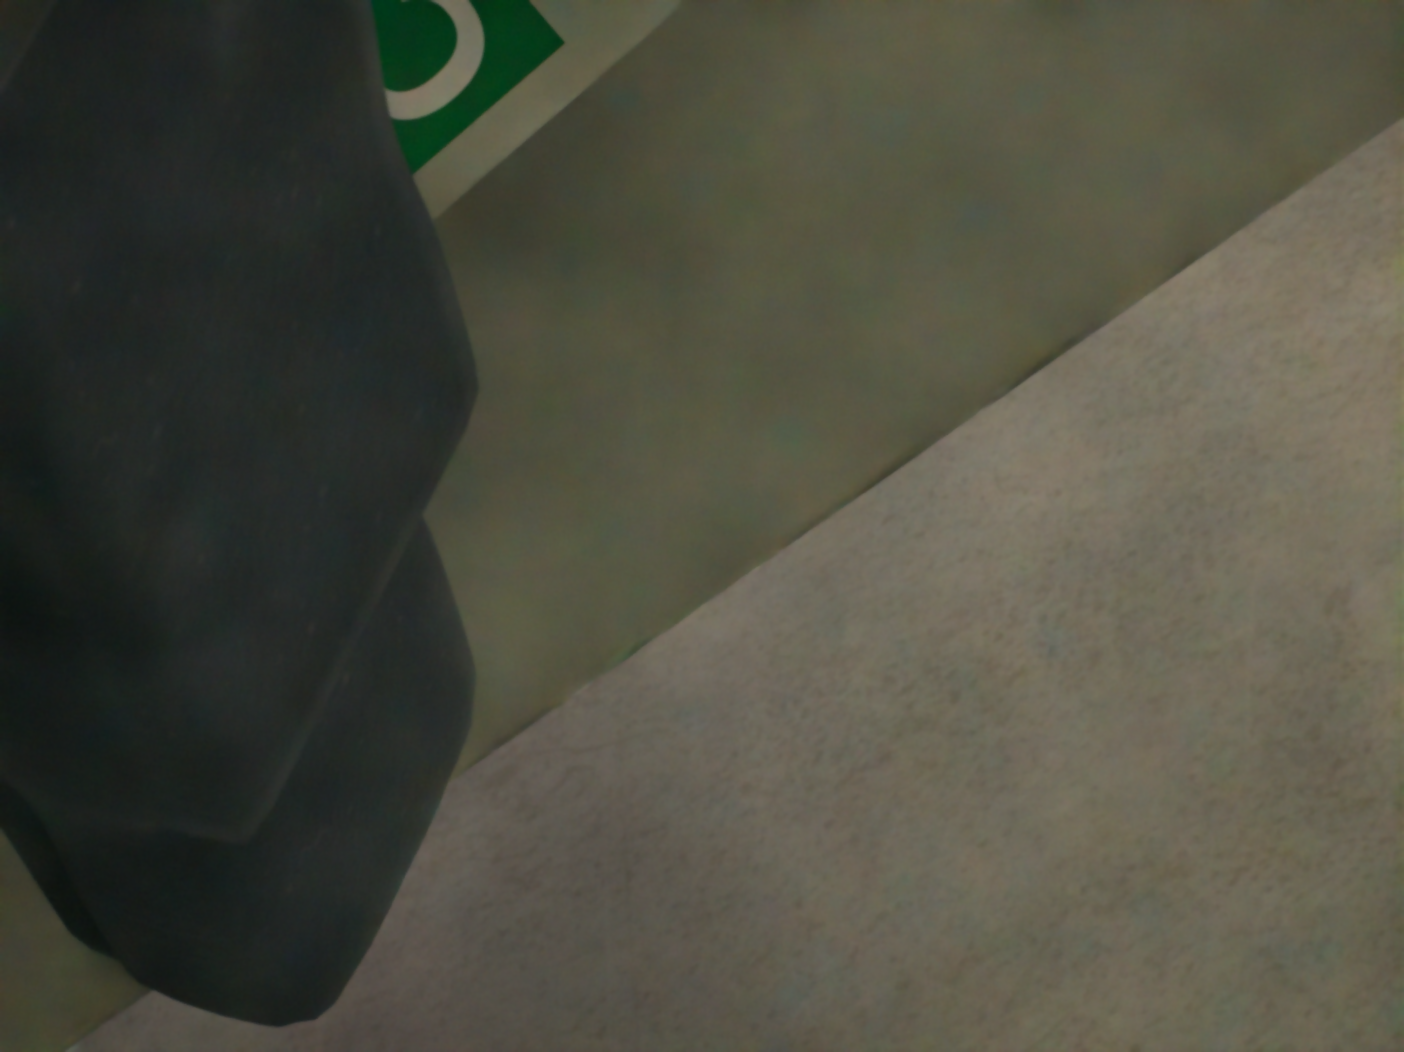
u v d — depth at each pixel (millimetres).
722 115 628
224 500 119
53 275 101
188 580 118
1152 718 1261
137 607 115
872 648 1412
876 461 658
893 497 1502
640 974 1318
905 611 1420
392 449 130
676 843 1378
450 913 1434
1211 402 1415
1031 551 1402
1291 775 1188
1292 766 1191
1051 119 642
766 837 1344
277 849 142
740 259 639
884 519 1491
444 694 155
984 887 1237
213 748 124
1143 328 1496
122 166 103
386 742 150
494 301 631
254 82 109
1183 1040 1110
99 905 144
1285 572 1287
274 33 110
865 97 633
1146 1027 1125
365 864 152
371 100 120
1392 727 1177
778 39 626
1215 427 1397
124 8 100
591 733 1488
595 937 1356
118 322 106
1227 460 1372
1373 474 1306
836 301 645
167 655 118
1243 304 1464
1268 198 658
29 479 107
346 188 120
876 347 650
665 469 649
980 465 1481
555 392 640
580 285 634
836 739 1372
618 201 630
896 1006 1210
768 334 645
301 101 113
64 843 140
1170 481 1384
